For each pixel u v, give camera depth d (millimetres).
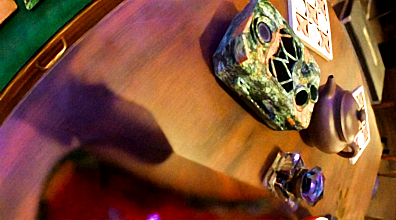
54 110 169
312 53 320
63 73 175
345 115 221
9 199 140
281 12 297
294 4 300
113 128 190
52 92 170
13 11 348
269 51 192
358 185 367
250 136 249
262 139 256
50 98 168
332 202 316
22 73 440
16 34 372
